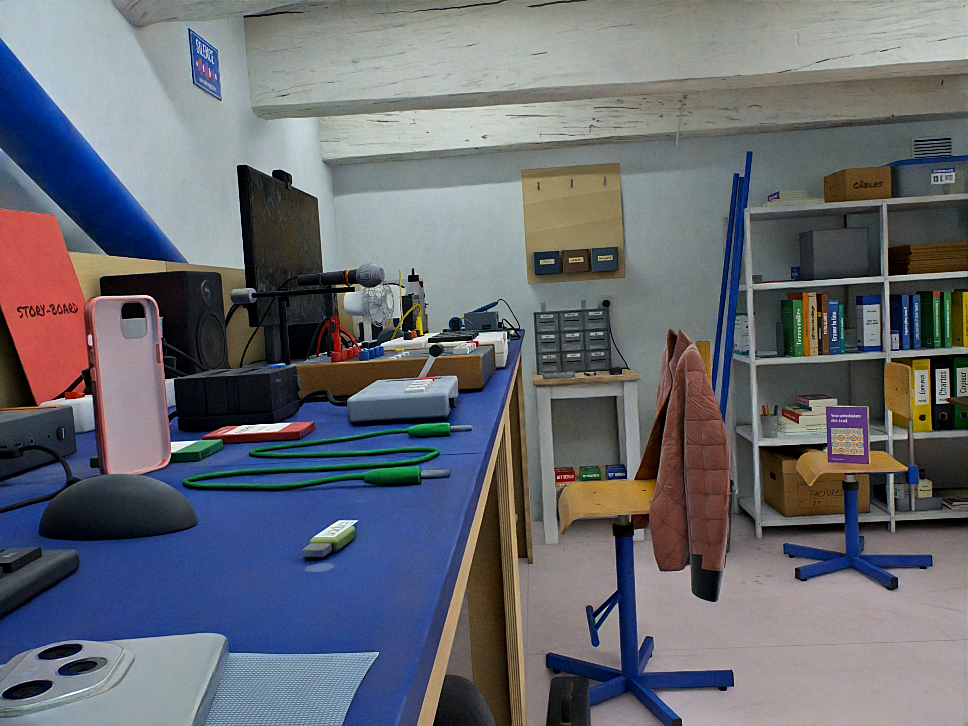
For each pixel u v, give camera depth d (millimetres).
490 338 1723
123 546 502
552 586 3421
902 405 3332
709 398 2163
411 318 3021
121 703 271
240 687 299
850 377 4244
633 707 2383
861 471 3202
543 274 4240
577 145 4206
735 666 2600
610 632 2920
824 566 3336
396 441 831
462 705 1398
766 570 3454
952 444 4274
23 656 312
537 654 2777
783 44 2990
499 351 1611
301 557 457
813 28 2980
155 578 436
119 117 2100
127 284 1471
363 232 4369
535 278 4321
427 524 509
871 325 3875
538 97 3137
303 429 896
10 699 271
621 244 4282
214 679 291
